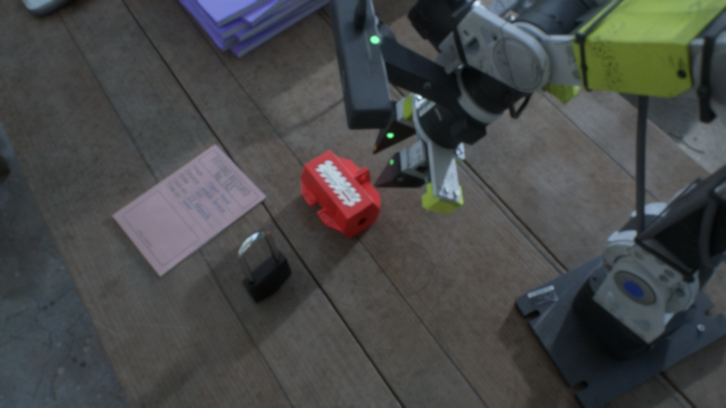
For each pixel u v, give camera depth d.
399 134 0.618
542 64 0.413
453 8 0.491
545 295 0.625
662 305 0.490
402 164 0.571
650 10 0.373
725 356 0.598
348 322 0.629
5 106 0.793
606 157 0.722
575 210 0.687
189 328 0.631
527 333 0.617
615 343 0.568
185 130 0.763
